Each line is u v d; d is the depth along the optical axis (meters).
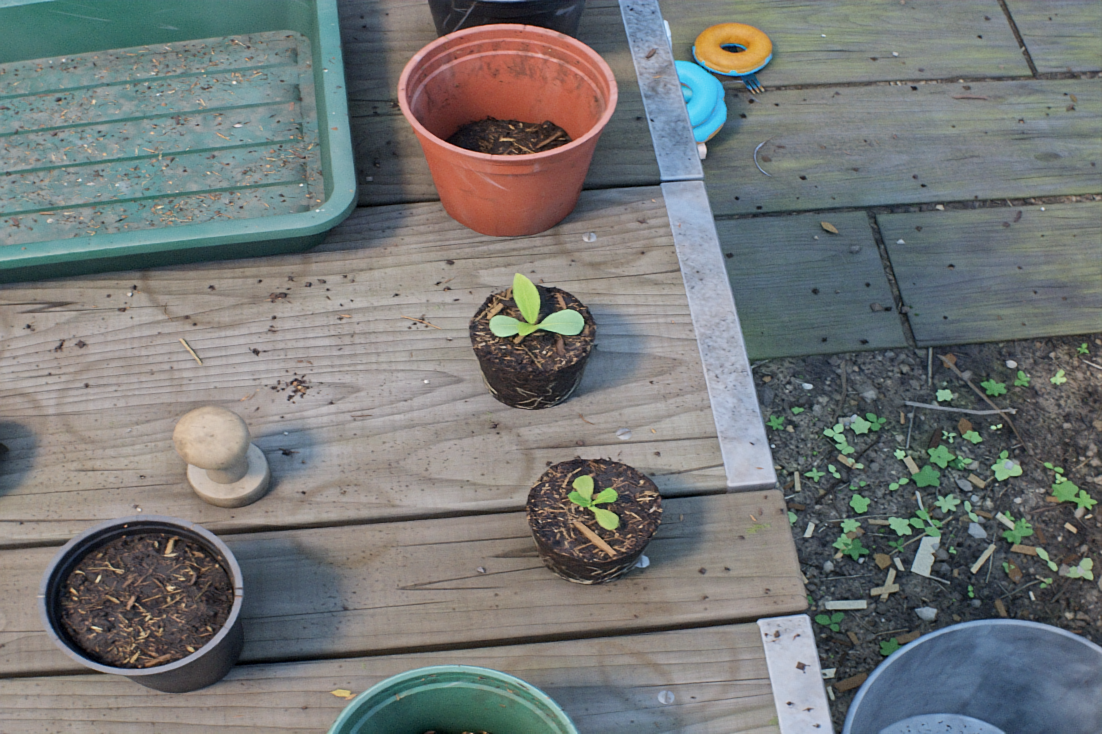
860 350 1.756
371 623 0.744
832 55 2.003
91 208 0.878
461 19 0.866
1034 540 1.625
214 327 0.836
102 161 0.896
